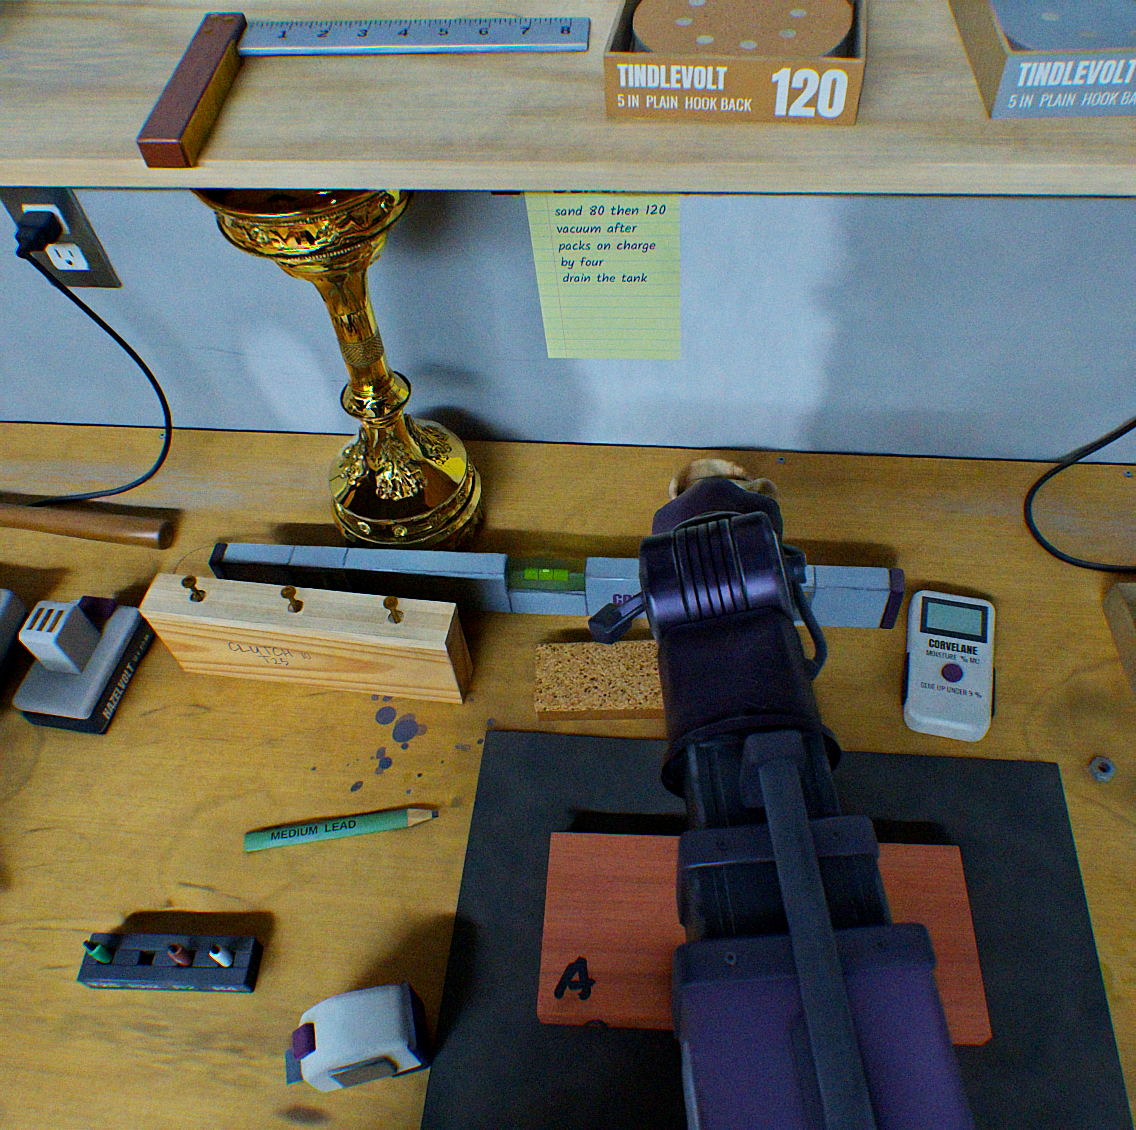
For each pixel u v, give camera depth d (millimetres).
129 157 577
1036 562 920
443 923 756
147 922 770
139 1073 706
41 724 868
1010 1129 649
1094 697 835
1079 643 866
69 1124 689
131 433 1100
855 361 934
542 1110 672
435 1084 686
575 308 920
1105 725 819
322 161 562
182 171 577
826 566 859
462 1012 713
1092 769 790
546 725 851
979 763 802
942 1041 353
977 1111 656
